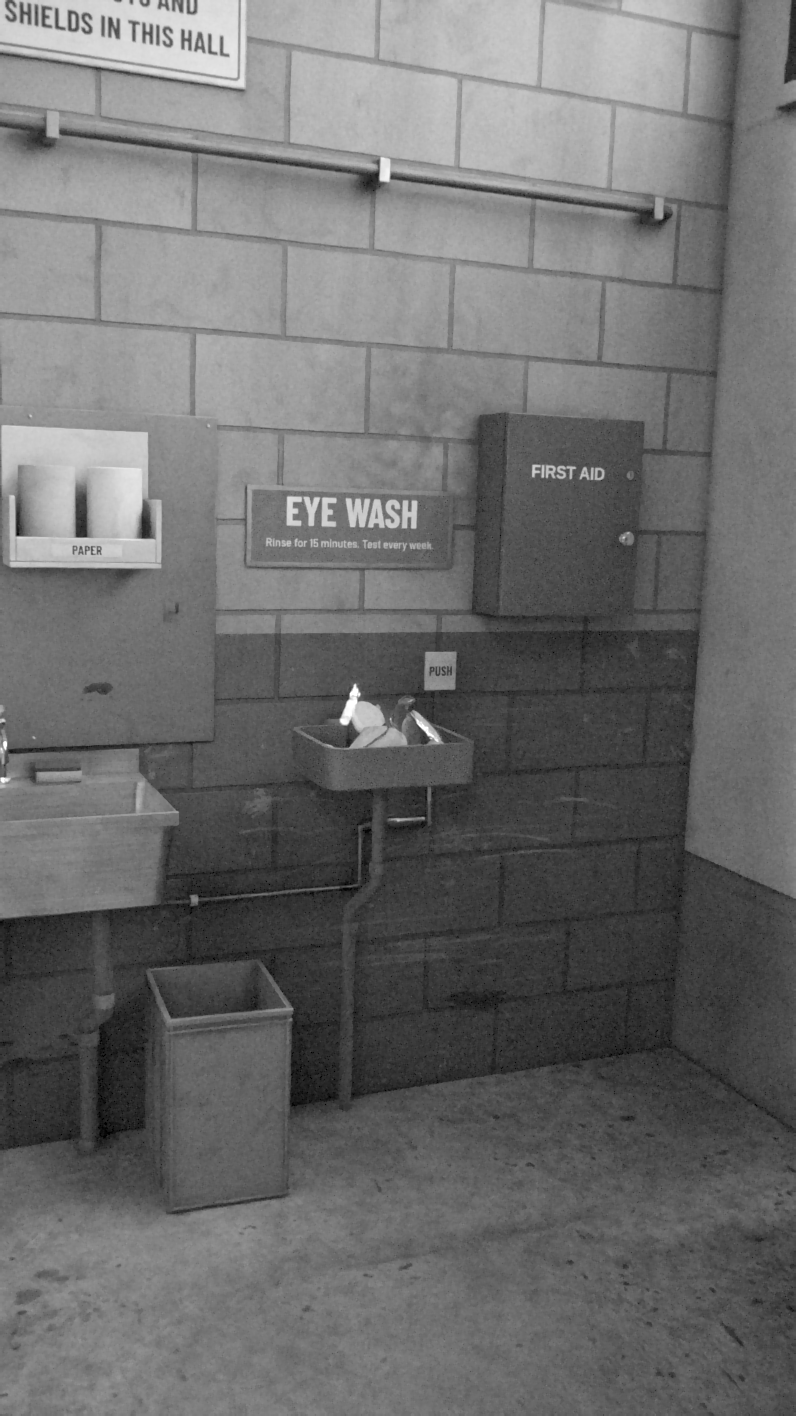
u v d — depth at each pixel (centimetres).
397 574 297.5
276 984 274.2
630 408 313.9
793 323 294.6
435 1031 321.1
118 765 277.8
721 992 328.0
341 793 301.0
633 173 304.1
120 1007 288.7
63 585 268.6
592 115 297.8
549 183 296.4
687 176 309.7
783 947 304.9
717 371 321.5
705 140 310.0
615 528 300.3
